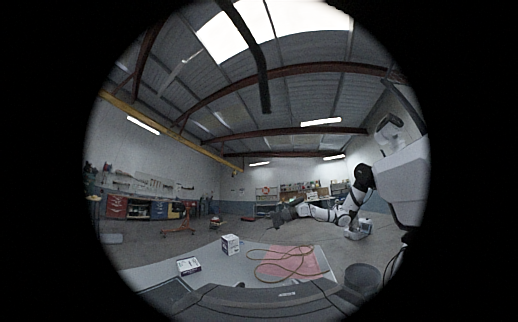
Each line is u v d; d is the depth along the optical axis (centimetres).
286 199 514.3
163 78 165.6
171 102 274.2
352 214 32.8
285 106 279.1
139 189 230.0
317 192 456.5
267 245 53.3
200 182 565.9
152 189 283.1
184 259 26.7
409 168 8.1
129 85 131.2
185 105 298.5
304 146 509.0
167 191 351.8
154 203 243.6
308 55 118.0
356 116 216.3
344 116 238.0
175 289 11.7
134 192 207.4
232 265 32.1
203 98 273.1
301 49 110.3
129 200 177.7
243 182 659.5
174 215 310.2
